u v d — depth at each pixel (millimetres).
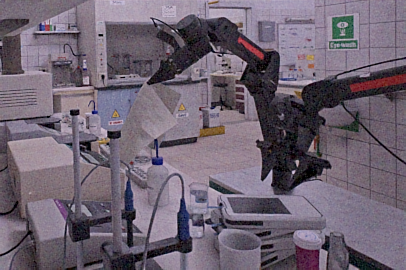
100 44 4454
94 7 4448
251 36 6419
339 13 2400
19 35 1872
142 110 998
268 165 853
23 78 1818
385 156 2170
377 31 2181
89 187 1014
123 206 1022
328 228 904
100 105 4509
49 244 706
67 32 5021
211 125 5524
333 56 2454
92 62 4618
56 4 624
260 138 5251
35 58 4997
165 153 4644
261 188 1173
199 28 945
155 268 701
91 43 4622
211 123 5522
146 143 966
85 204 906
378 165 2211
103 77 4432
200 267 726
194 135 5046
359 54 2289
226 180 1253
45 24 4856
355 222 930
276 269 711
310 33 6949
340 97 803
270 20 6579
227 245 682
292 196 782
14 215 987
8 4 162
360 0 2269
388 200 2165
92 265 744
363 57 2266
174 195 1088
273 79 1086
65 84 4510
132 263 446
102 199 1030
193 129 5037
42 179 964
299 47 6849
